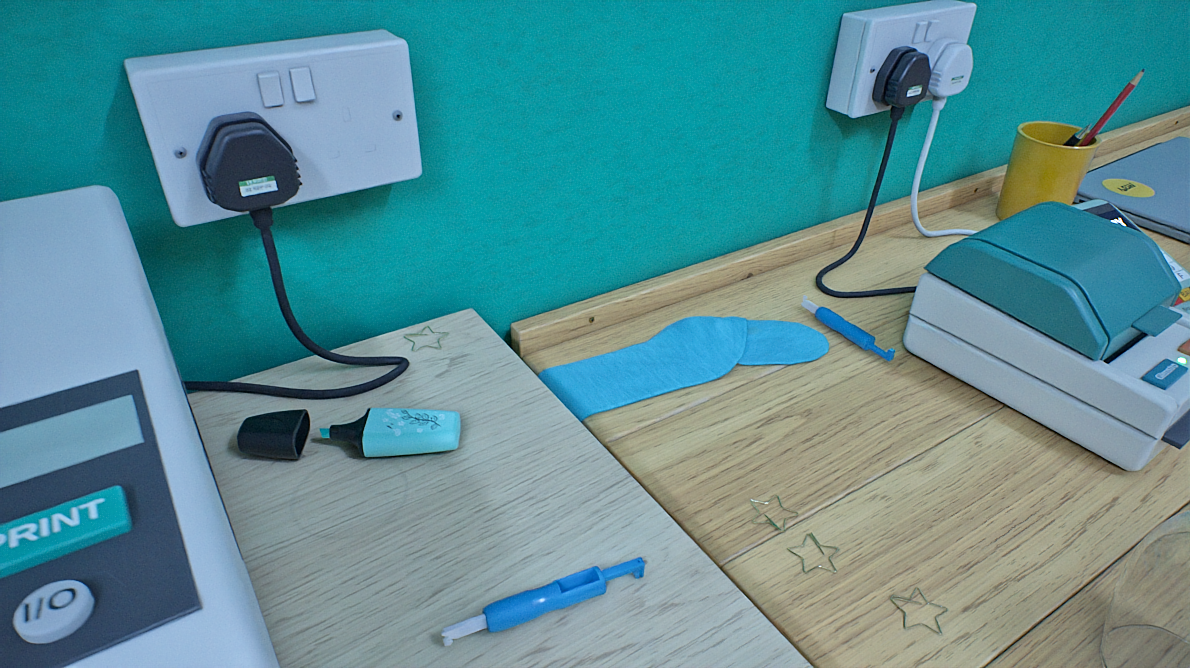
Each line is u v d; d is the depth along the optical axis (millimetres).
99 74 406
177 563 193
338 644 351
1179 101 1151
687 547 402
